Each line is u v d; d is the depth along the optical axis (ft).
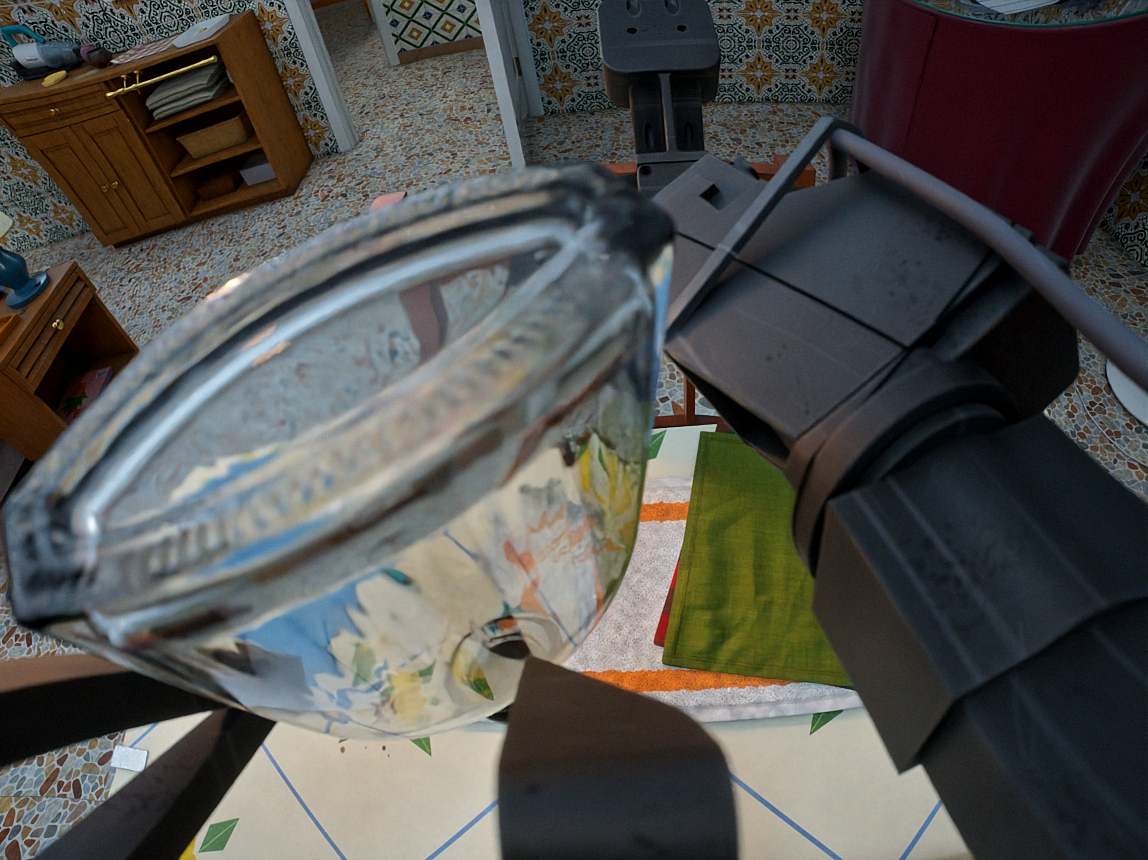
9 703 0.190
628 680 1.475
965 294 0.277
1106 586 0.190
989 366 0.286
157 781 0.275
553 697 0.250
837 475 0.278
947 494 0.250
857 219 0.359
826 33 6.881
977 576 0.219
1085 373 4.590
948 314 0.282
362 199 7.605
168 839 0.255
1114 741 0.165
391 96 9.647
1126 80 3.751
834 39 6.936
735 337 0.378
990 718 0.182
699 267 0.441
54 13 6.444
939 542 0.237
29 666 0.225
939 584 0.222
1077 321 0.222
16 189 8.430
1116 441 4.151
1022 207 4.704
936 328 0.286
